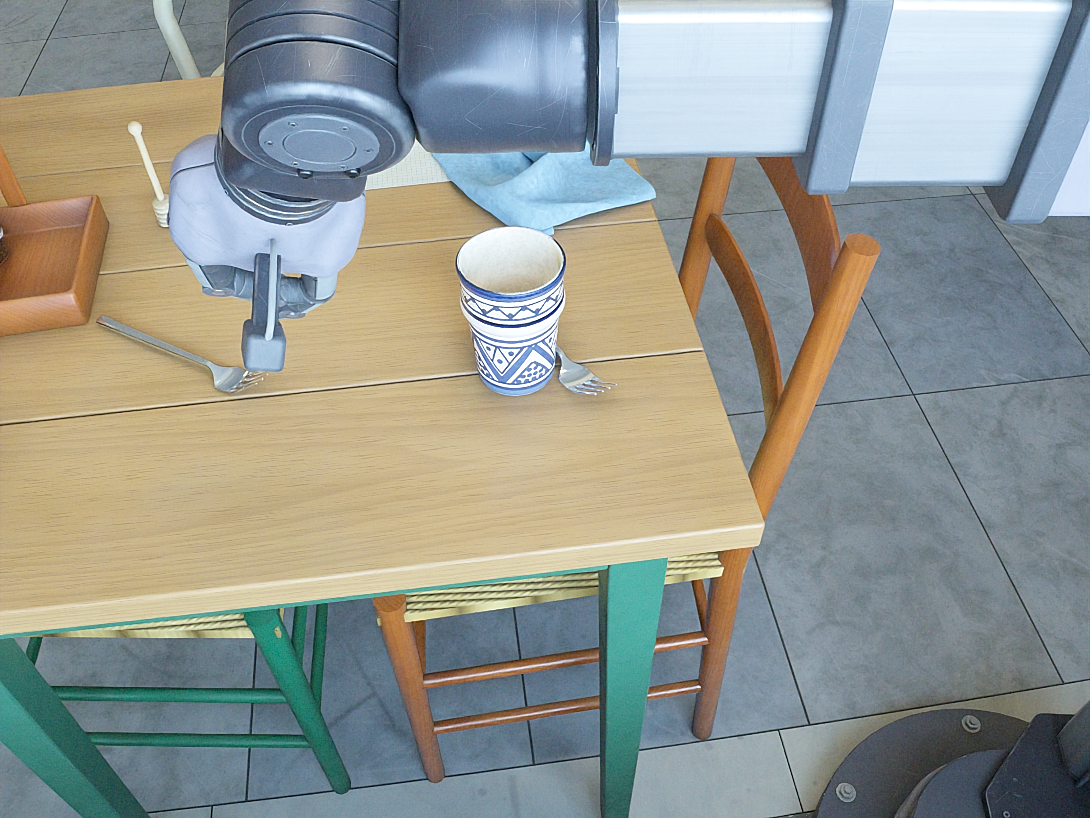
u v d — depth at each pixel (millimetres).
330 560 655
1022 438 1714
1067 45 300
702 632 1139
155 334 810
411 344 798
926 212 2177
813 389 803
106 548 662
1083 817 1106
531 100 321
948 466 1672
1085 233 2123
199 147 431
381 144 341
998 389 1797
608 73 310
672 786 1299
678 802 1284
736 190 2238
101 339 807
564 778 1309
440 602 979
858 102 319
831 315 744
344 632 1465
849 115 323
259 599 654
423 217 917
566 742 1344
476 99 320
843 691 1390
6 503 689
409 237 896
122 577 646
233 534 670
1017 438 1714
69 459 717
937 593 1499
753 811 1274
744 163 2313
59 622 643
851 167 338
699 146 343
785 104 331
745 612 1482
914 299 1973
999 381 1812
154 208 900
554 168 921
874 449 1701
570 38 311
